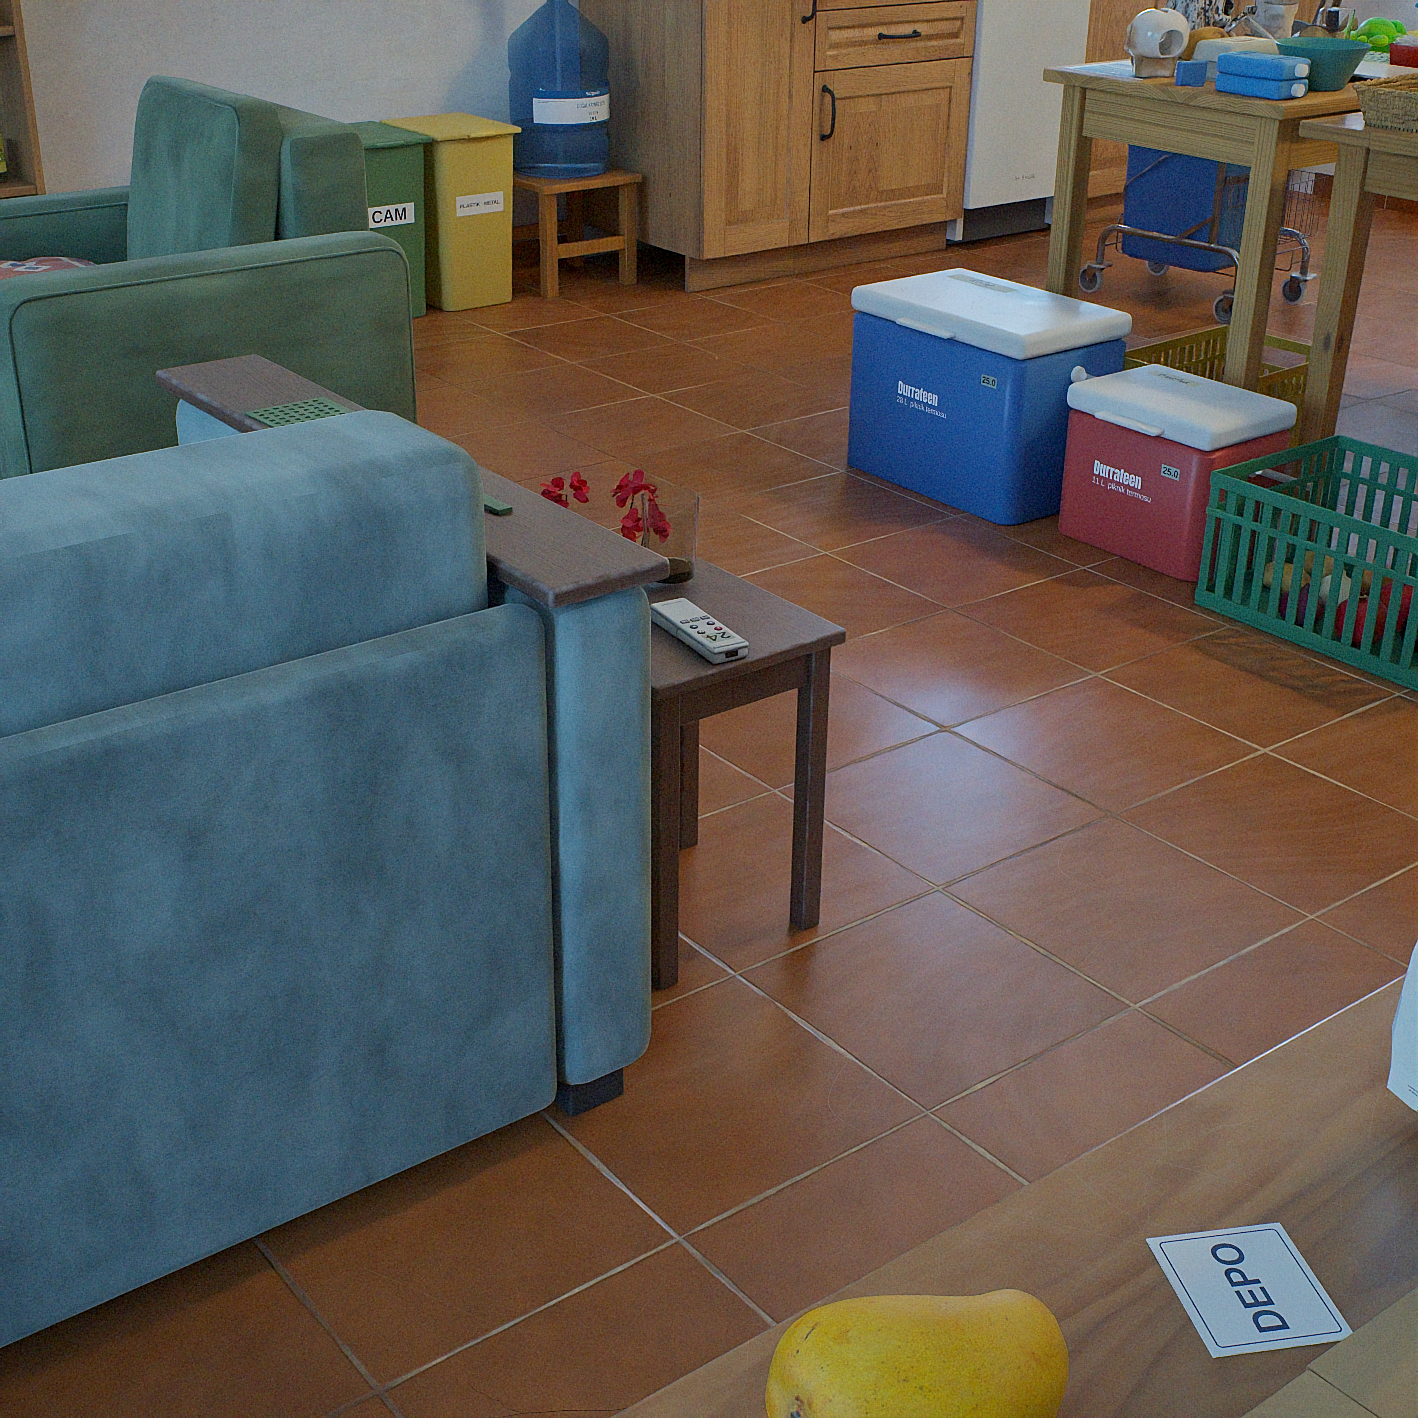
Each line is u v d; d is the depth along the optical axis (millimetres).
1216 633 3242
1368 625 3084
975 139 5649
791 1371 654
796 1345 659
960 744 2859
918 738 2875
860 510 3763
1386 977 2316
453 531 1738
